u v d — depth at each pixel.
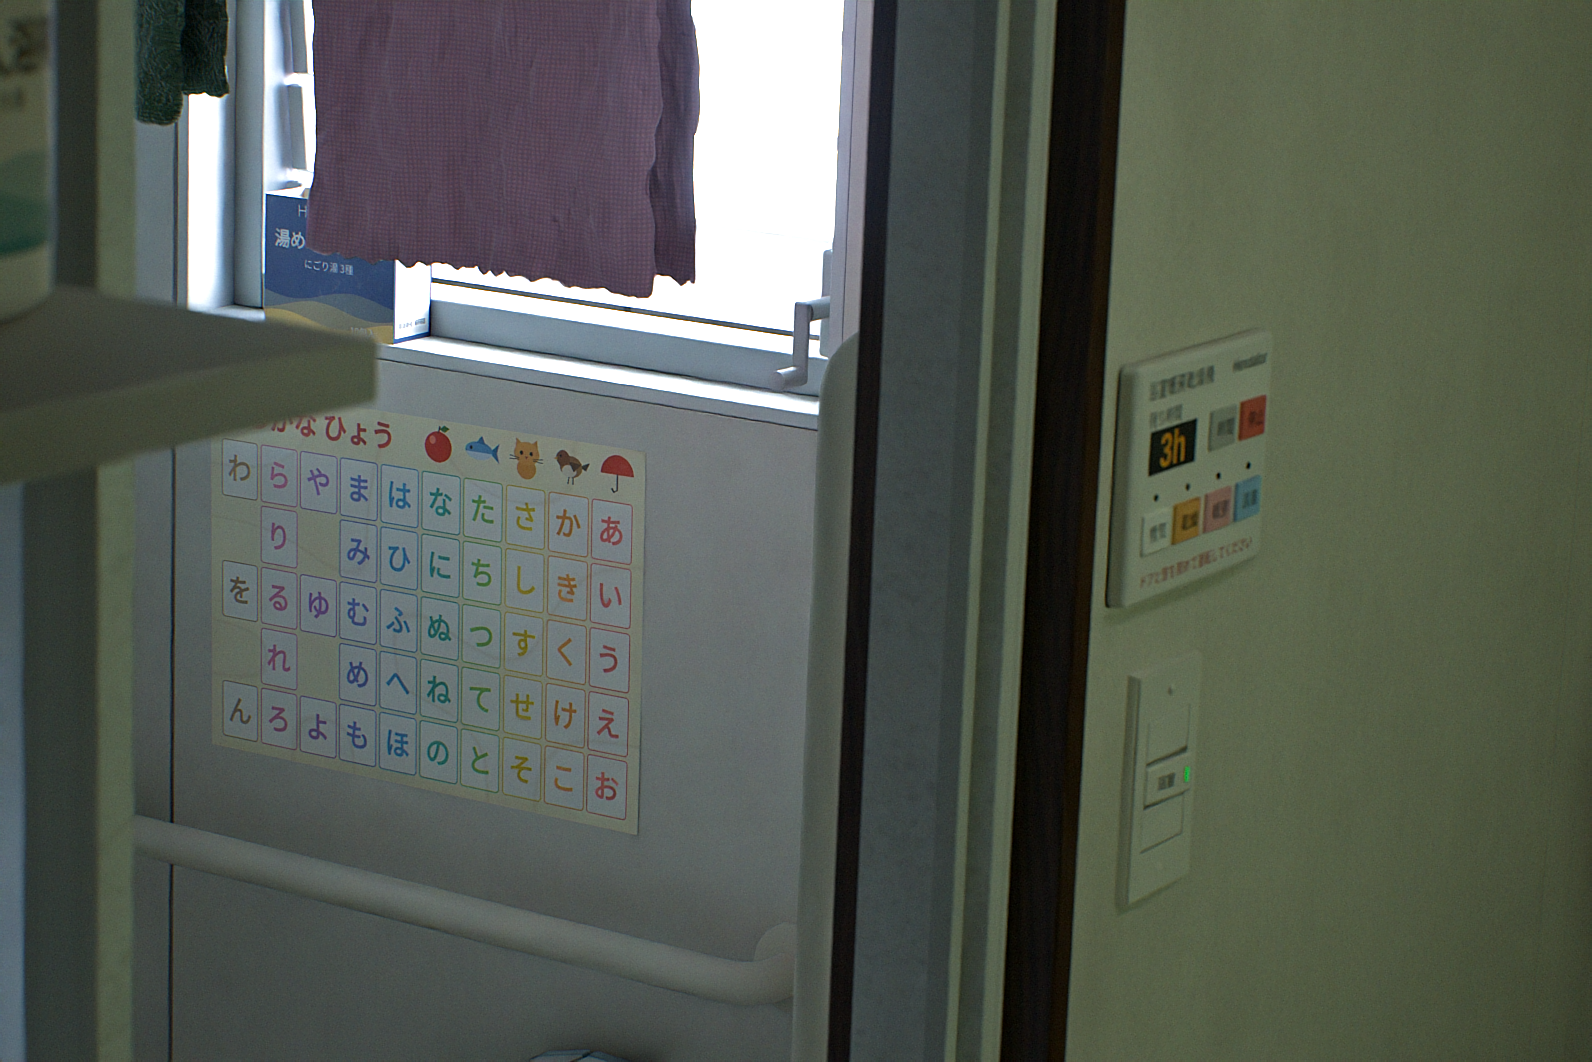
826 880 2.147
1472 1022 2.498
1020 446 1.923
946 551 1.948
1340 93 2.124
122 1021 1.471
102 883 1.448
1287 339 2.115
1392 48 2.171
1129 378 1.952
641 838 3.089
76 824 1.445
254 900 3.311
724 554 3.003
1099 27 1.878
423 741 3.186
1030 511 1.942
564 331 3.119
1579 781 2.594
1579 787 2.596
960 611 1.936
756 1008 3.058
